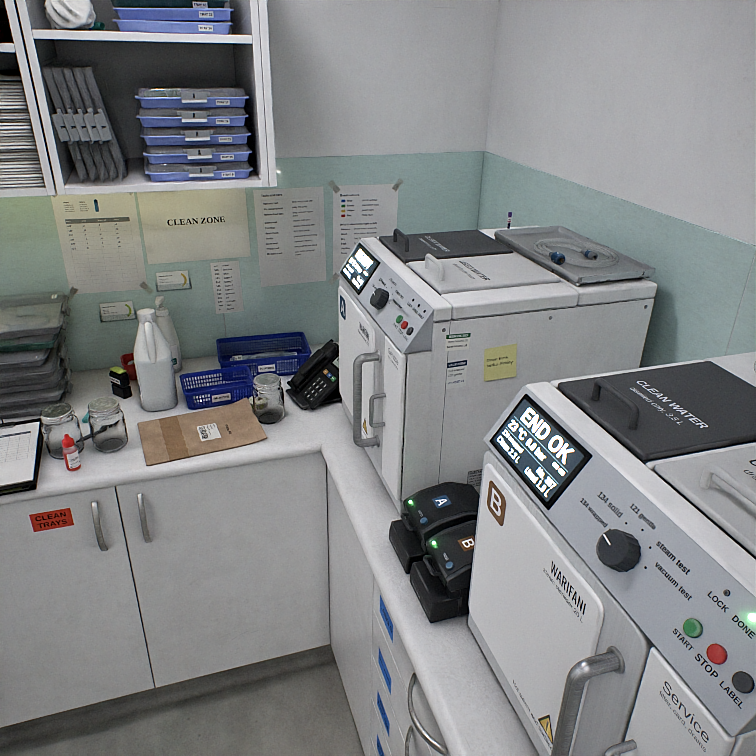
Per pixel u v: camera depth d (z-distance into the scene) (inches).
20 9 50.79
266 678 82.48
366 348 56.85
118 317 77.79
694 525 26.66
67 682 71.09
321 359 74.68
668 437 32.03
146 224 74.25
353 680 69.58
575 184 65.45
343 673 74.87
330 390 71.87
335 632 76.60
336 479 61.59
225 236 77.43
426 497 51.55
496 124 79.42
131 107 68.67
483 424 53.64
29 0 52.73
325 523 72.25
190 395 70.57
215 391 71.39
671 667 24.93
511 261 56.55
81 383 76.73
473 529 47.89
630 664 27.32
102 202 71.90
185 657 74.68
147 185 58.89
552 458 33.24
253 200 76.71
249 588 73.06
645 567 27.09
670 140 53.14
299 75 72.53
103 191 58.04
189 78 69.10
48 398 69.52
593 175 62.97
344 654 72.76
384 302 53.36
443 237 62.89
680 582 25.73
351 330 61.03
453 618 46.83
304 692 80.83
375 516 56.51
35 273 73.11
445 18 74.55
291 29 70.32
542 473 33.35
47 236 71.82
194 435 67.01
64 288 74.72
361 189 79.99
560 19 64.97
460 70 77.59
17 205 69.65
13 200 69.34
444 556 46.36
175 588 69.93
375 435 57.94
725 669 23.27
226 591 72.24
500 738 39.01
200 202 74.89
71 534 63.25
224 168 65.60
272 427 68.92
